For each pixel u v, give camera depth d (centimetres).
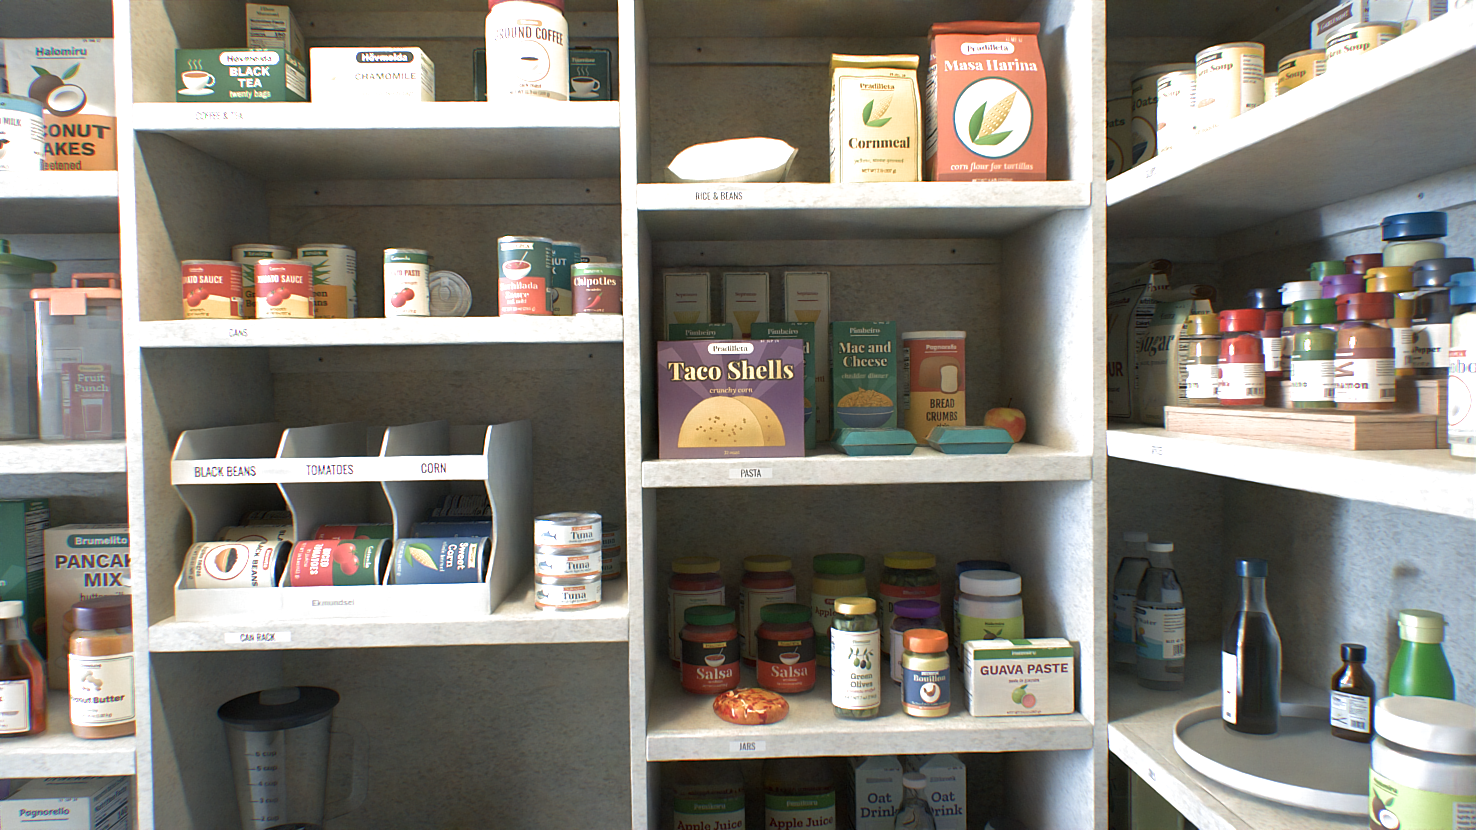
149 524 127.1
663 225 148.4
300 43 152.3
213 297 129.0
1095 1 128.6
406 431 139.0
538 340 127.1
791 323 146.7
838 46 165.1
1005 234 162.4
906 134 132.4
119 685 130.4
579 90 151.7
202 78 129.1
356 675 167.2
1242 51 108.3
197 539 133.5
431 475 129.2
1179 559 171.7
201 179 141.7
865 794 156.0
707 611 146.8
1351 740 120.0
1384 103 86.8
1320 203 137.1
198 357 140.1
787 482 128.7
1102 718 131.2
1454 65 72.1
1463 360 76.7
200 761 139.0
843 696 133.7
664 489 168.2
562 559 131.2
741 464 128.4
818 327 157.7
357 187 162.9
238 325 125.7
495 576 133.4
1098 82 128.9
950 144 133.3
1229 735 122.2
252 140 136.2
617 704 168.9
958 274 169.0
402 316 129.9
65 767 126.4
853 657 132.9
